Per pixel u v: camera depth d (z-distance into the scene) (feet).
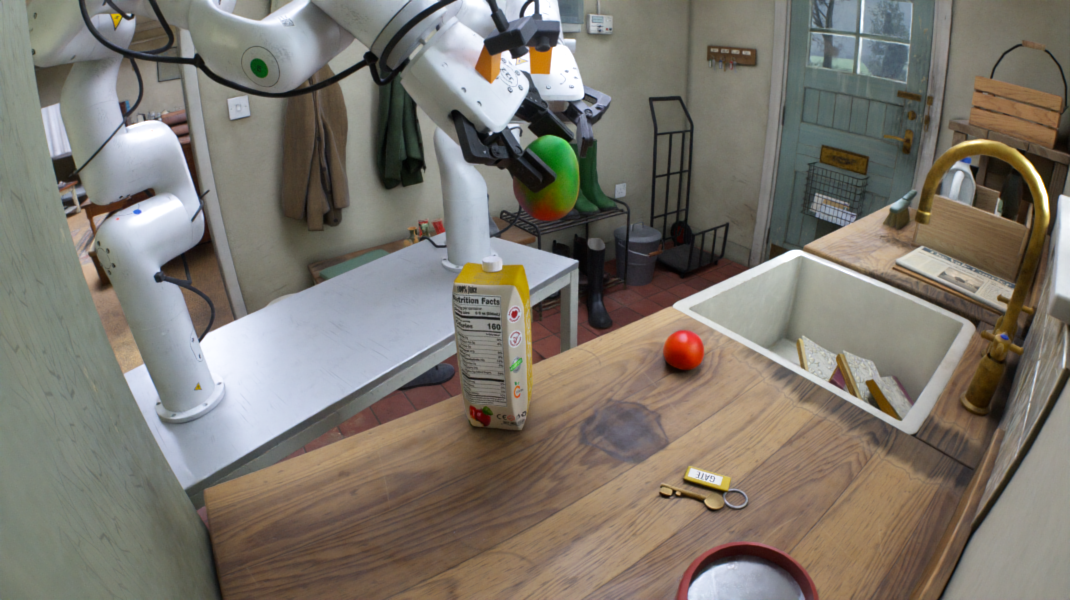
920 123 6.517
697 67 9.907
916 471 1.563
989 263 3.090
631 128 9.794
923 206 2.099
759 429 1.877
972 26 5.222
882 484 1.539
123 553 0.721
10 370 0.528
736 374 2.211
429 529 1.501
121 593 0.631
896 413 2.550
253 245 6.473
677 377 2.212
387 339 2.767
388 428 1.934
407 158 7.066
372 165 7.120
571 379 2.222
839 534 1.380
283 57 1.247
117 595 0.612
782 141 8.856
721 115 9.823
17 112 0.670
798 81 8.153
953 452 1.620
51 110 15.681
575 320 3.890
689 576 0.669
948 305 2.731
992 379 1.715
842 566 1.269
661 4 9.039
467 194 3.329
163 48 1.516
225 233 6.160
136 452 1.048
